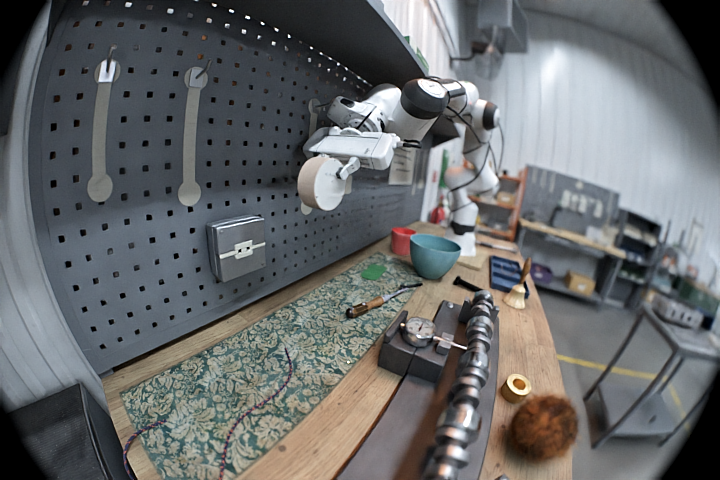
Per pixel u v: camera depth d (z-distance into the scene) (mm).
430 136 1414
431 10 1040
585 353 1295
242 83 330
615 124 1588
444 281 743
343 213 744
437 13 1210
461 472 172
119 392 192
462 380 254
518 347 421
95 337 190
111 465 88
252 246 406
